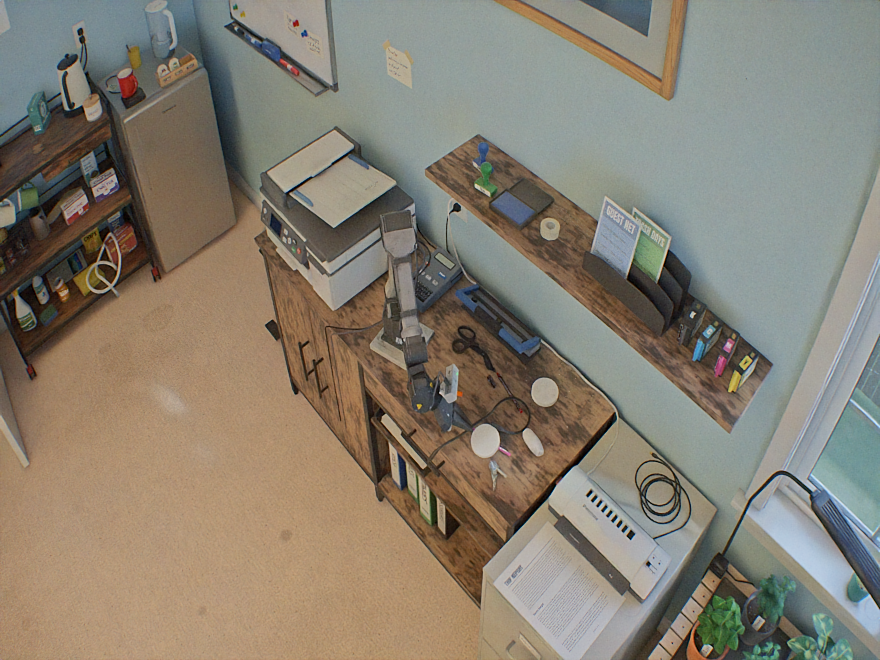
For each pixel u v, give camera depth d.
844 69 1.007
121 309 3.269
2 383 2.880
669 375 1.435
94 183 2.994
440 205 2.269
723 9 1.163
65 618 2.290
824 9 0.987
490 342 2.108
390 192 2.227
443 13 1.821
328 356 2.365
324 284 2.132
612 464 1.871
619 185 1.607
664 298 1.469
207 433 2.830
